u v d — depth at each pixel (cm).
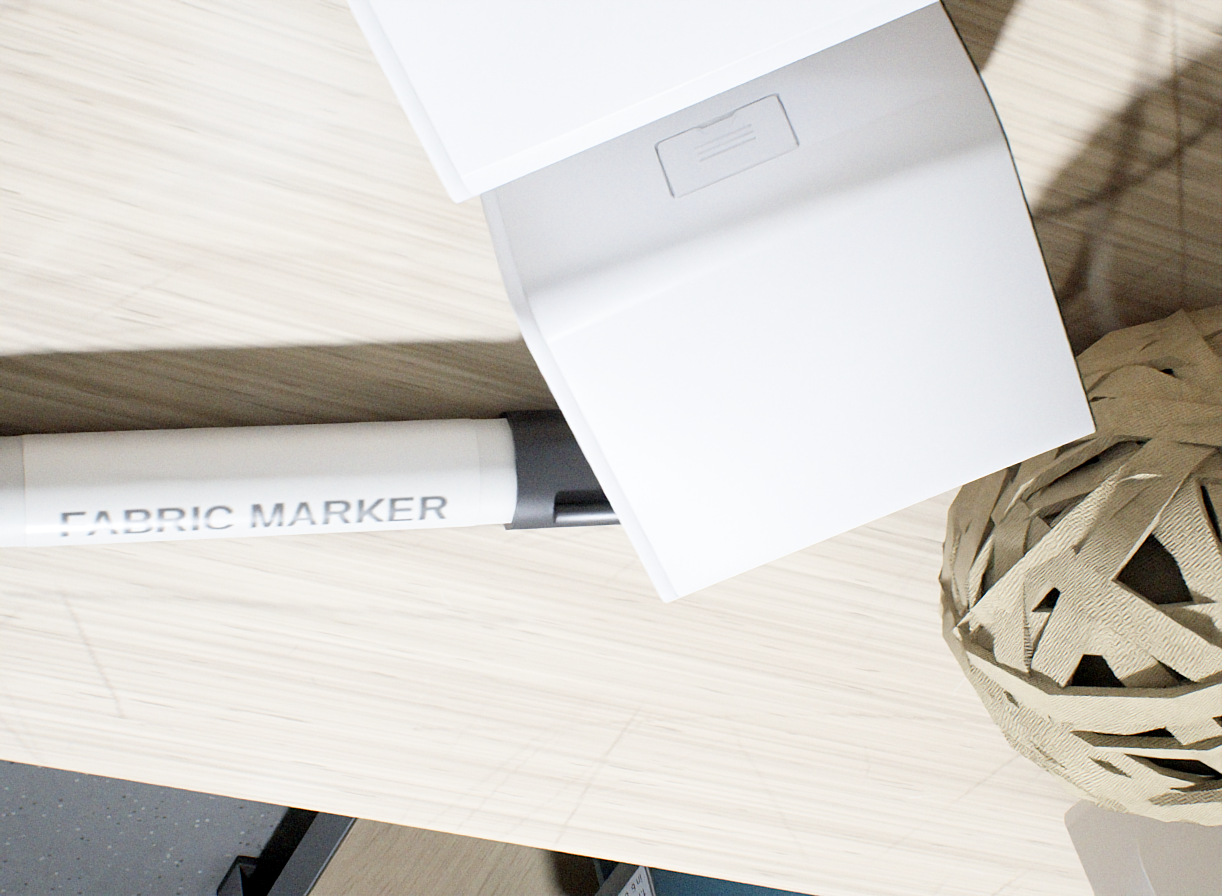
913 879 49.2
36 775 170.0
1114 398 37.3
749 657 43.9
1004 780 47.7
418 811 44.9
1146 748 37.5
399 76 26.6
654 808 46.1
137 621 40.4
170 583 40.0
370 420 38.6
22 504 36.2
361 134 35.1
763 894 135.8
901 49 29.8
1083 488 36.9
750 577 42.6
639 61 27.1
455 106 27.0
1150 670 36.7
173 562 39.7
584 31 26.7
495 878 170.9
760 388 30.6
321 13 33.7
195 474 36.7
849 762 46.4
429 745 43.8
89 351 36.6
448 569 41.0
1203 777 38.4
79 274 35.7
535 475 37.8
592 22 26.7
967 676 39.3
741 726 45.1
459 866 169.3
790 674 44.5
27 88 33.6
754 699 44.7
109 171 34.7
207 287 36.3
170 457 36.7
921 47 29.7
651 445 30.9
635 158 30.1
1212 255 39.9
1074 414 32.0
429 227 36.4
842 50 30.1
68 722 41.6
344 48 34.1
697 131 30.0
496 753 44.3
